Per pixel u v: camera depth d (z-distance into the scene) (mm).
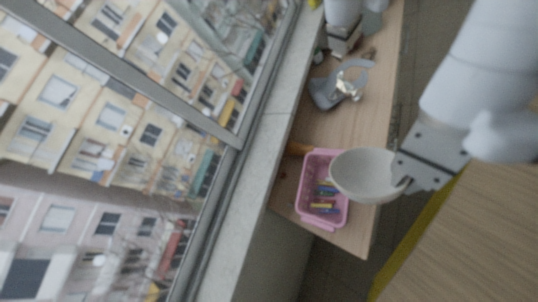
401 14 602
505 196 350
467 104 126
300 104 776
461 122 134
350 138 554
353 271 975
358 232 437
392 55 566
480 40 109
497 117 112
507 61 100
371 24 680
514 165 356
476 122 125
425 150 176
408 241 773
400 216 932
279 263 839
